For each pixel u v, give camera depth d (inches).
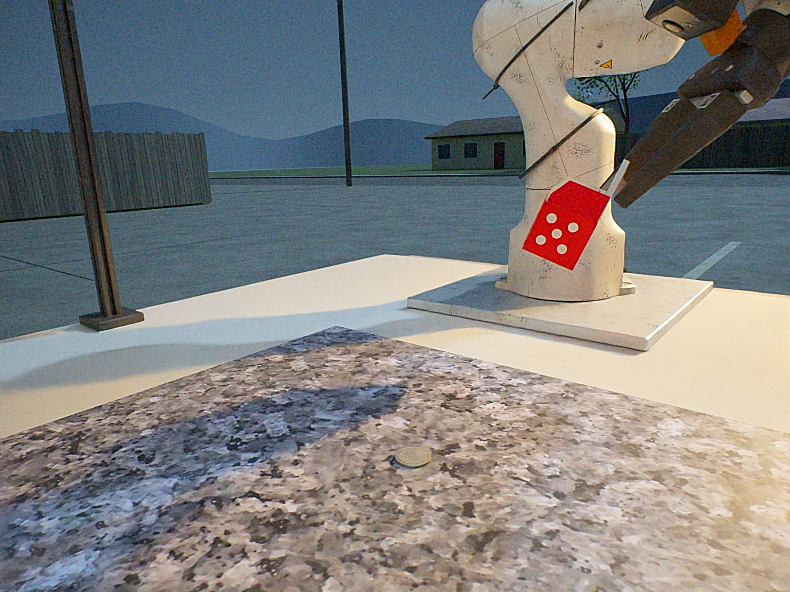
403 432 15.95
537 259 28.18
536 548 11.06
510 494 12.86
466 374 20.08
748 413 16.50
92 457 15.14
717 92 17.34
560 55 25.71
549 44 25.52
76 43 25.24
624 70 26.14
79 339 25.93
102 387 20.10
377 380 19.80
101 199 26.98
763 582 10.00
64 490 13.61
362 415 17.11
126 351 23.99
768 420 16.03
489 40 26.50
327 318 28.06
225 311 30.07
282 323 27.44
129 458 15.02
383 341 24.07
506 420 16.48
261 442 15.65
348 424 16.55
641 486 13.00
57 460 15.04
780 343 22.32
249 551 11.24
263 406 17.98
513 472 13.75
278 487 13.44
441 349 22.93
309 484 13.52
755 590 9.82
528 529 11.63
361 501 12.78
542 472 13.71
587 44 25.18
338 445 15.34
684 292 28.53
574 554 10.86
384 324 26.71
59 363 22.77
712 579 10.11
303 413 17.38
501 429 15.94
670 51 24.95
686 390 18.22
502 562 10.71
